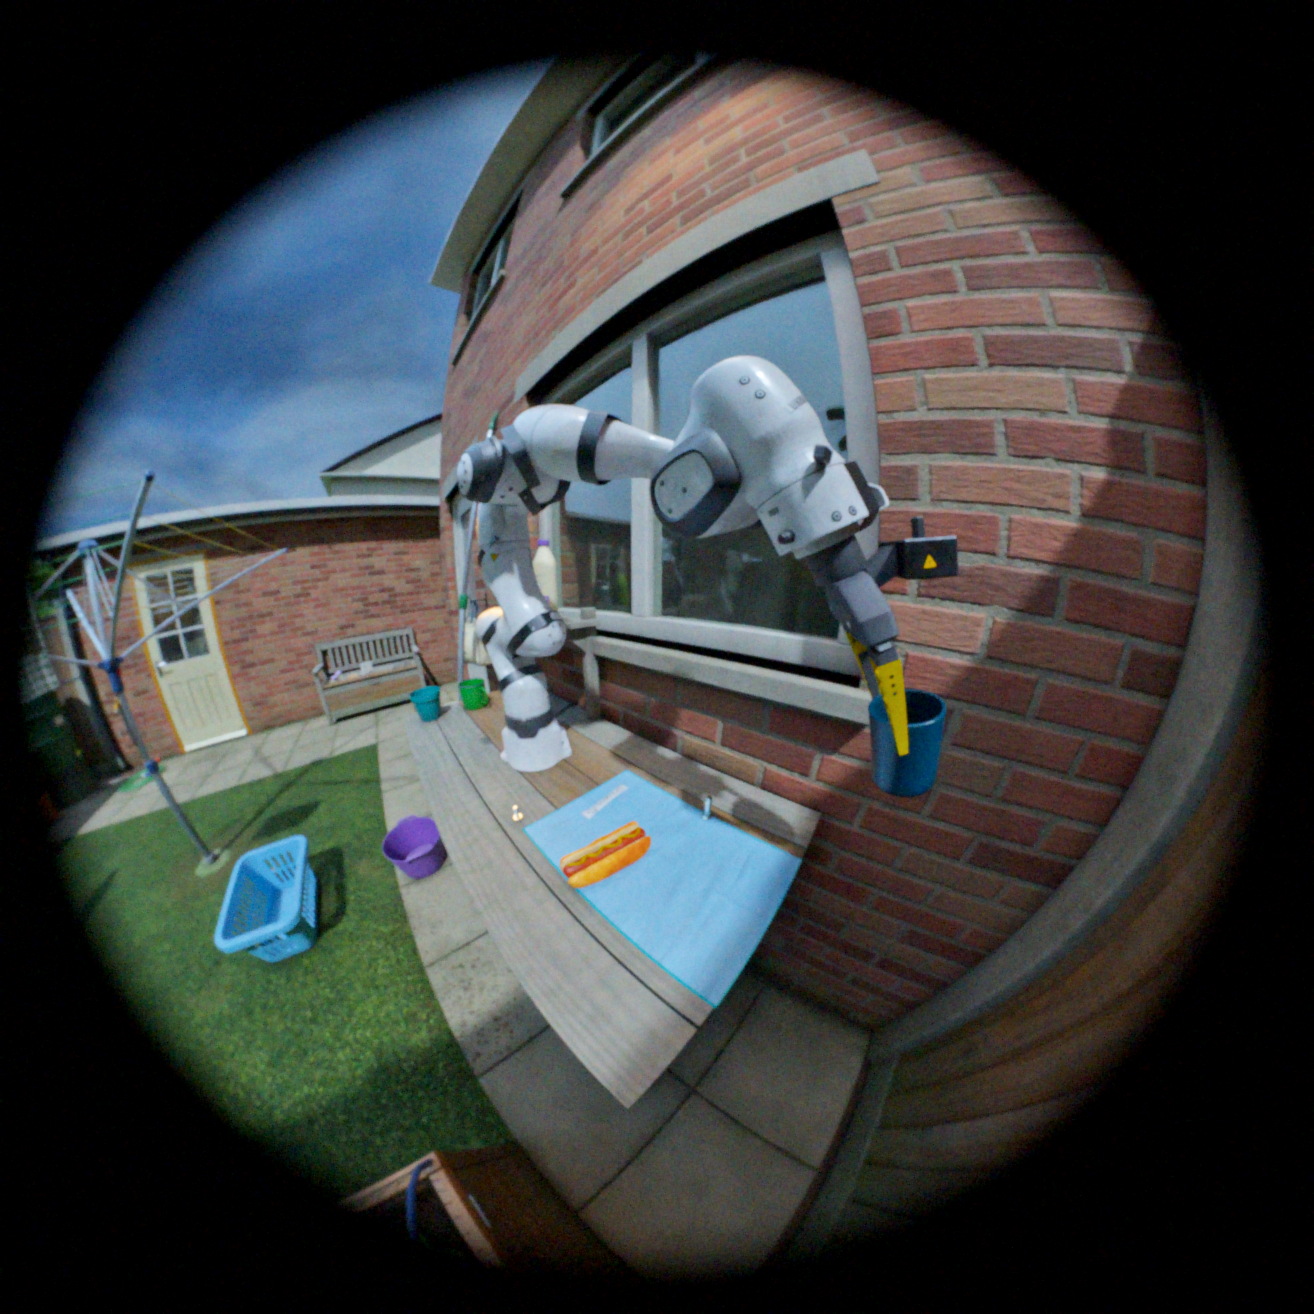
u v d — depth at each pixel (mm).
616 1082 137
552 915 324
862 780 455
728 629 676
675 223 327
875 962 448
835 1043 439
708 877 392
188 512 918
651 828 497
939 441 260
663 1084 402
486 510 481
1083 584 173
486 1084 344
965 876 322
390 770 1750
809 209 179
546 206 528
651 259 409
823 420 1271
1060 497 168
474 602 1481
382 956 624
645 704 808
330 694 2224
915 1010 351
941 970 332
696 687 678
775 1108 303
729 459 201
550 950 275
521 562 539
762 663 593
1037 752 243
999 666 278
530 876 384
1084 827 178
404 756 1946
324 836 1057
